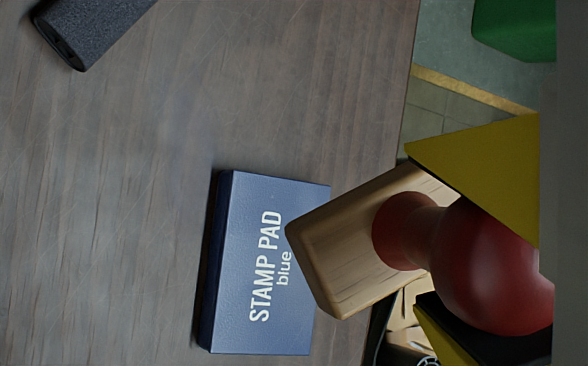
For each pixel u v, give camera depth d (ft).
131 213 1.489
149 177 1.508
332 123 1.751
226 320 1.549
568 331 0.275
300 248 0.595
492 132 0.393
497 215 0.404
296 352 1.647
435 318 0.521
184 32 1.540
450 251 0.456
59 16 1.325
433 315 0.523
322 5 1.727
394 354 3.718
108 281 1.466
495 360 0.464
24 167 1.369
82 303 1.438
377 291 0.603
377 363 3.833
